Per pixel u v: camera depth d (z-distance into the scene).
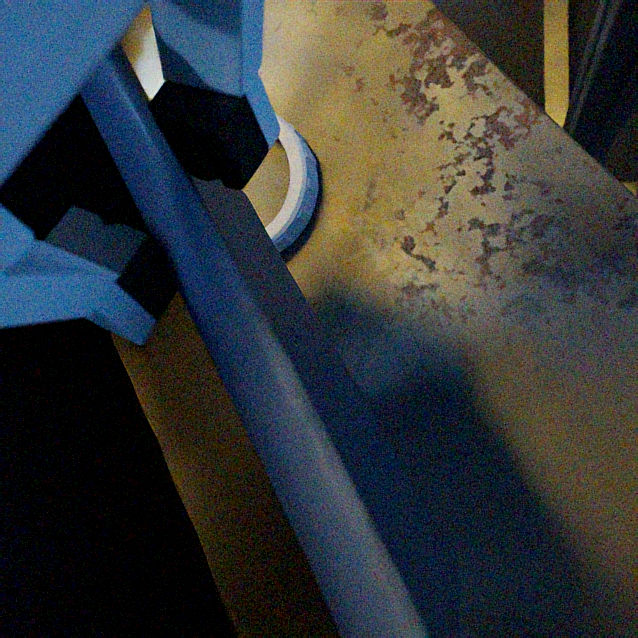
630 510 0.262
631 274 0.269
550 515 0.272
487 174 0.294
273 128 0.112
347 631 0.077
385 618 0.069
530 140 0.289
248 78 0.100
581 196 0.279
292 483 0.079
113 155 0.104
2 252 0.069
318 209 0.324
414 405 0.296
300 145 0.306
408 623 0.067
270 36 0.344
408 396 0.298
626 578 0.261
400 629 0.067
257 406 0.081
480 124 0.298
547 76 0.956
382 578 0.069
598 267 0.274
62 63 0.060
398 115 0.313
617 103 0.498
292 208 0.302
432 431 0.292
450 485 0.287
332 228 0.320
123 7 0.064
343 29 0.328
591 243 0.276
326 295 0.317
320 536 0.076
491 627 0.277
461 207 0.297
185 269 0.089
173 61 0.105
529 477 0.276
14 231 0.070
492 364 0.285
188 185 0.086
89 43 0.062
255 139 0.108
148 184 0.092
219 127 0.099
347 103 0.324
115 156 0.102
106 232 0.095
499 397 0.283
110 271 0.089
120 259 0.091
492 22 1.132
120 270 0.090
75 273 0.082
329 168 0.324
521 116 0.292
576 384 0.273
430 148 0.305
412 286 0.302
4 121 0.057
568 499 0.270
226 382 0.091
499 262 0.289
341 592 0.075
